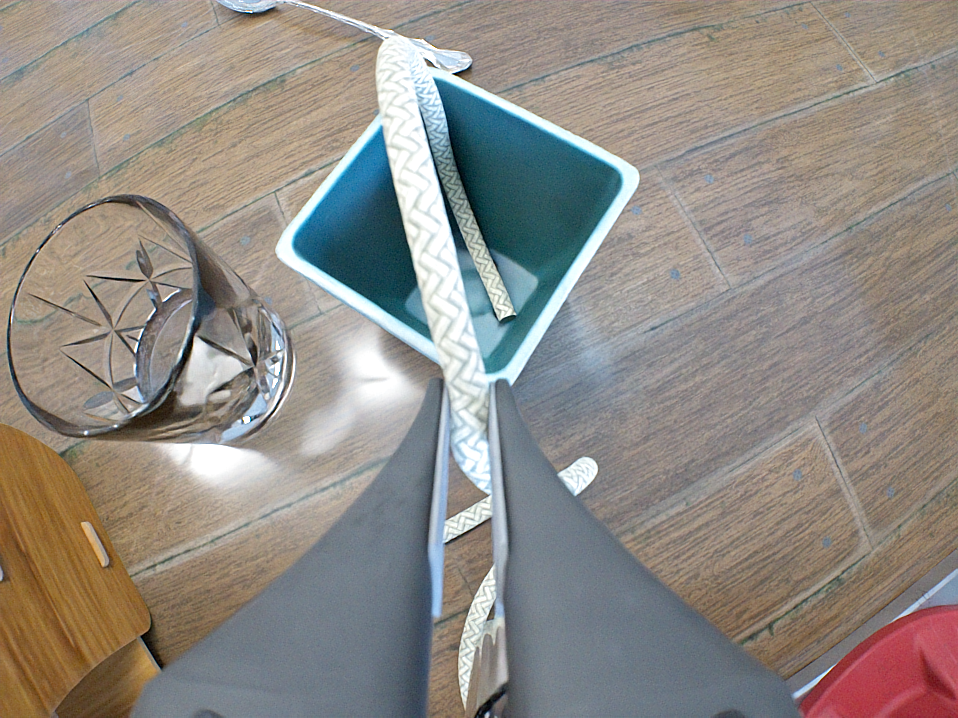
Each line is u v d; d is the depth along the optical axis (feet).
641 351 0.804
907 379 0.778
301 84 0.926
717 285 0.821
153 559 0.762
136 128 0.928
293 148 0.896
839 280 0.817
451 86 0.581
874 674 0.607
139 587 0.753
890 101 0.893
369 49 0.937
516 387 0.800
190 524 0.772
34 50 1.003
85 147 0.927
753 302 0.814
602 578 0.214
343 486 0.778
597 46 0.923
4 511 0.582
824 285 0.816
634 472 0.769
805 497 0.749
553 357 0.807
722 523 0.748
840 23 0.938
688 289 0.821
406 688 0.176
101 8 1.018
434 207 0.327
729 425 0.777
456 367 0.346
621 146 0.876
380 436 0.792
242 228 0.868
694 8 0.944
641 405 0.788
